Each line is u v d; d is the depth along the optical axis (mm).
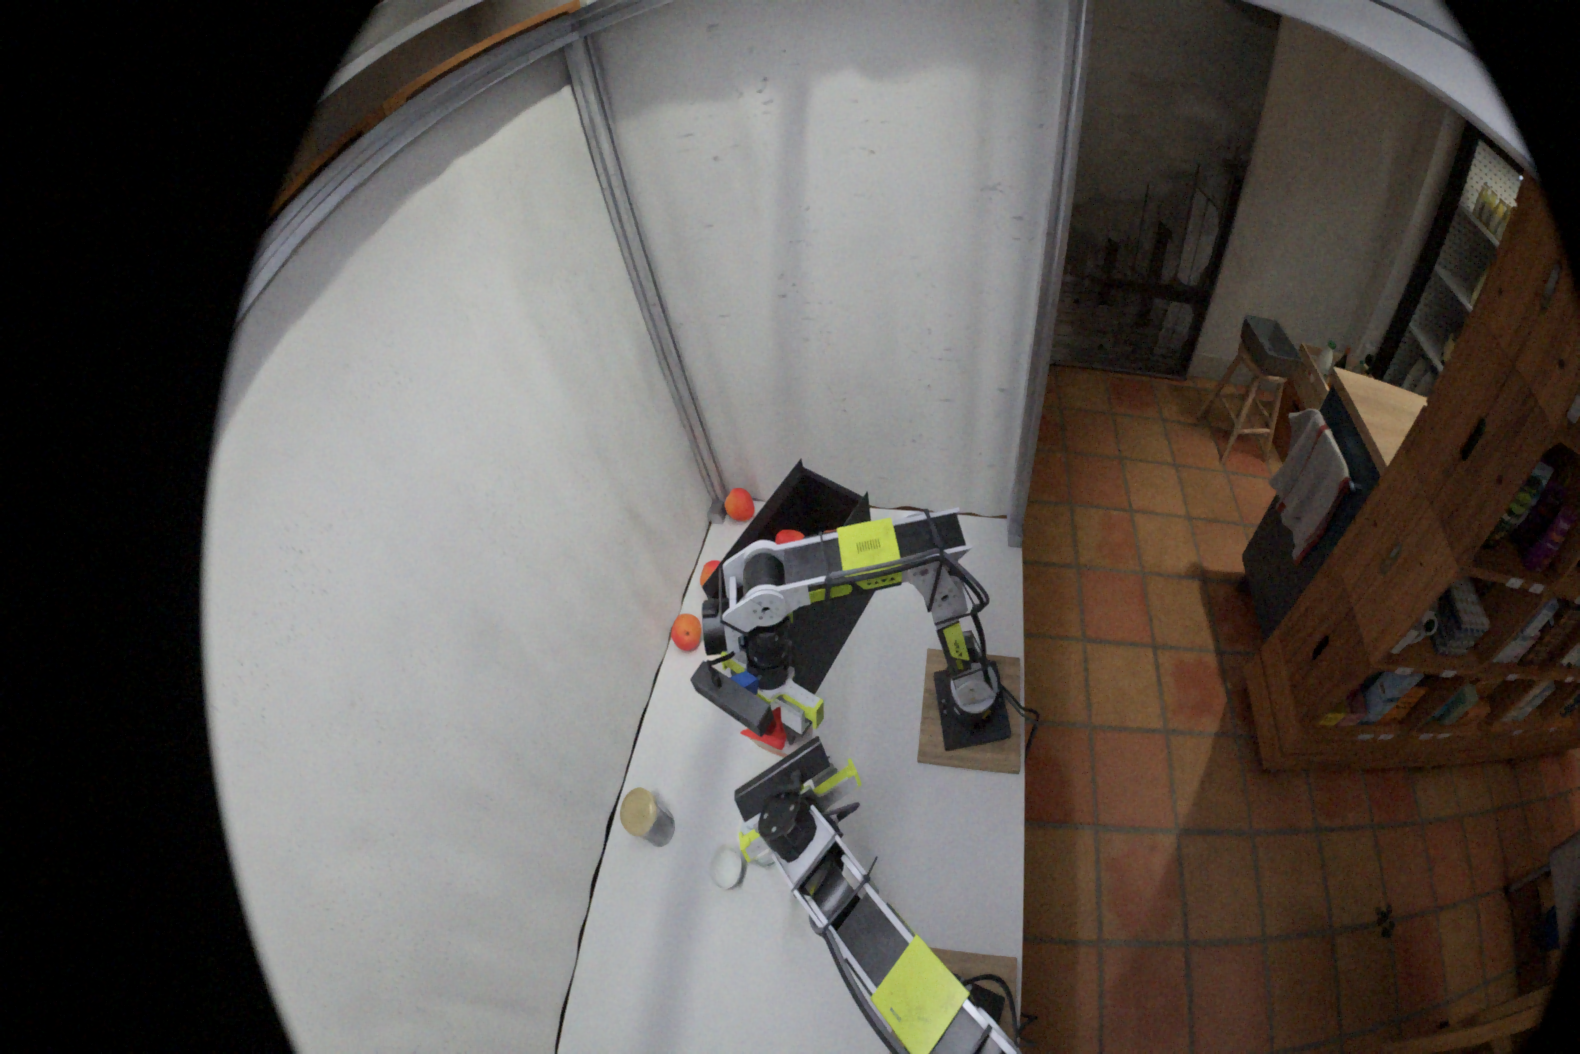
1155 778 1628
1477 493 691
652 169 766
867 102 678
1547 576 702
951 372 1009
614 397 882
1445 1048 797
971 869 877
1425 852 1353
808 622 933
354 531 392
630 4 536
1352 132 1583
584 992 768
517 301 610
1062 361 2760
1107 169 2008
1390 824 1435
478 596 601
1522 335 517
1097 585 2032
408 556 476
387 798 439
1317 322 2311
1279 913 1361
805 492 1094
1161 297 2387
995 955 790
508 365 616
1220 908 1398
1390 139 1514
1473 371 674
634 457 968
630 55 620
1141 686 1800
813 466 1247
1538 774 1359
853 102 678
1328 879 1385
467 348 534
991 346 960
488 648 623
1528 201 416
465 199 475
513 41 437
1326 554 1382
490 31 626
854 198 789
